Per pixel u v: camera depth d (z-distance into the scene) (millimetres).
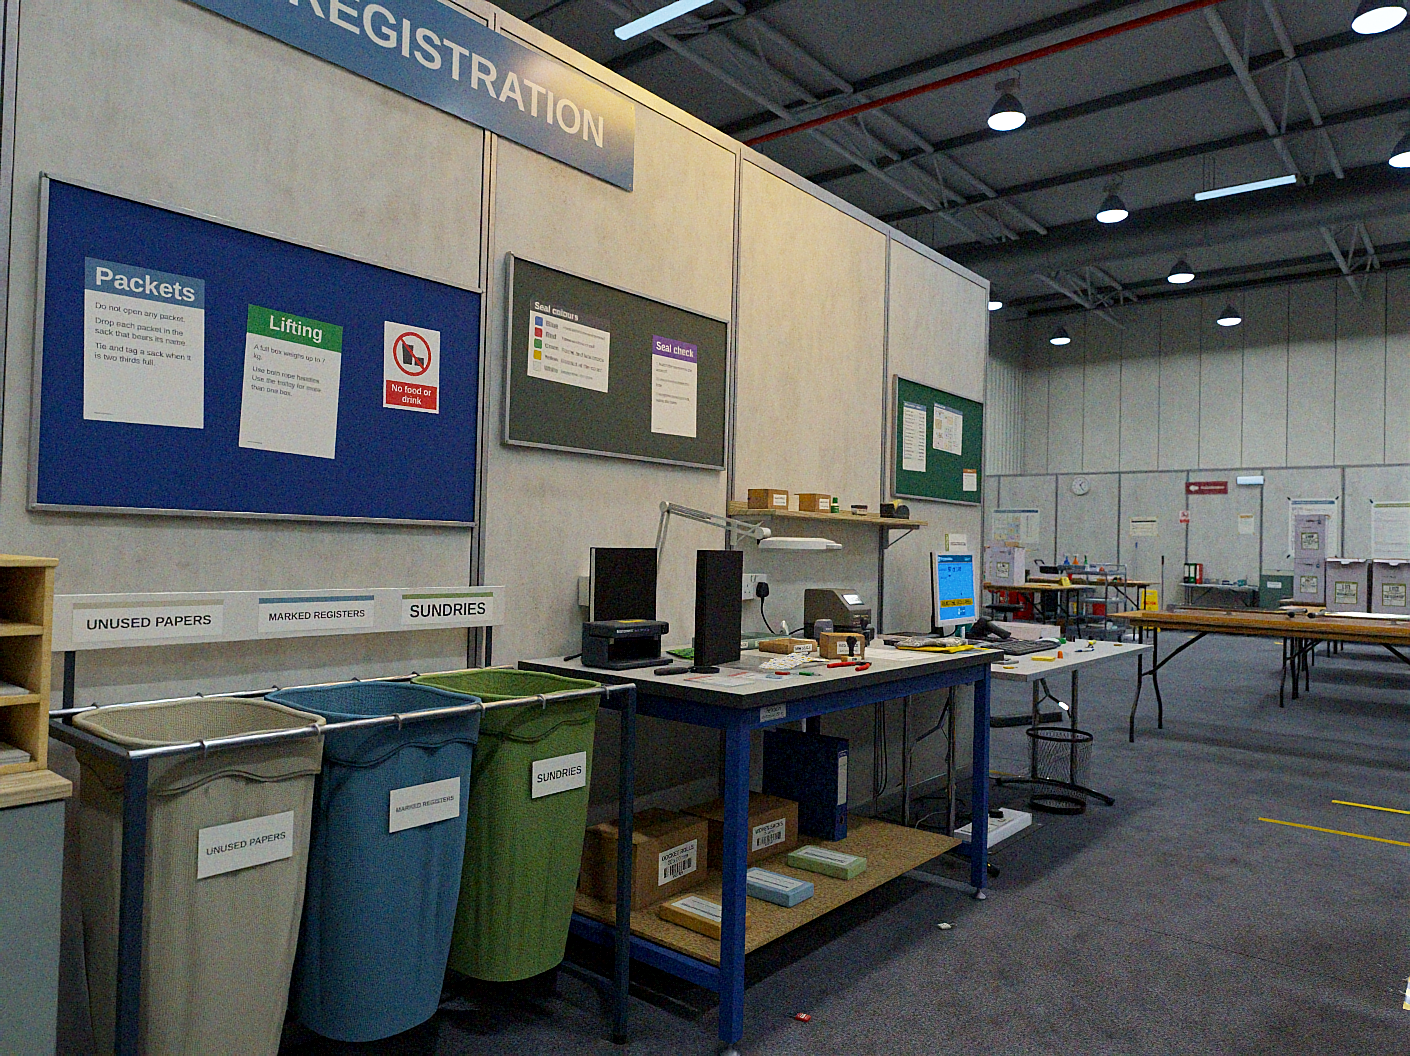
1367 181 16597
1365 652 11889
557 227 2656
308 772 1617
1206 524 14744
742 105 17156
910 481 4217
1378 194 16475
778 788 3196
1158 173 19718
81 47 1765
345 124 2168
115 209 1794
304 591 2033
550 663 2487
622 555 2642
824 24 14435
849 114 14822
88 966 1583
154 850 1465
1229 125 17451
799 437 3579
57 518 1741
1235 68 13484
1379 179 16487
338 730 1617
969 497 4686
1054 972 2562
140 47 1841
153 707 1772
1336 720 6743
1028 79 15949
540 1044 2128
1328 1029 2289
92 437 1767
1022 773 4858
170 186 1884
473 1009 2279
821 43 14980
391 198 2259
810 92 16601
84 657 1776
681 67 15847
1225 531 14574
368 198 2213
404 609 2219
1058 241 19968
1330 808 4337
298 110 2083
